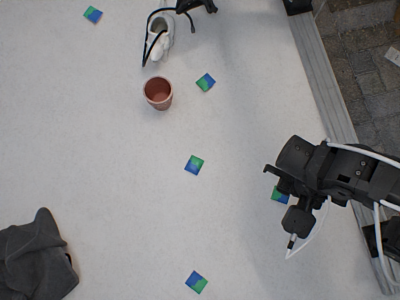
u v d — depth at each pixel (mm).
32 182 768
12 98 810
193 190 768
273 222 754
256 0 875
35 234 678
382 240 643
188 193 766
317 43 828
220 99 816
